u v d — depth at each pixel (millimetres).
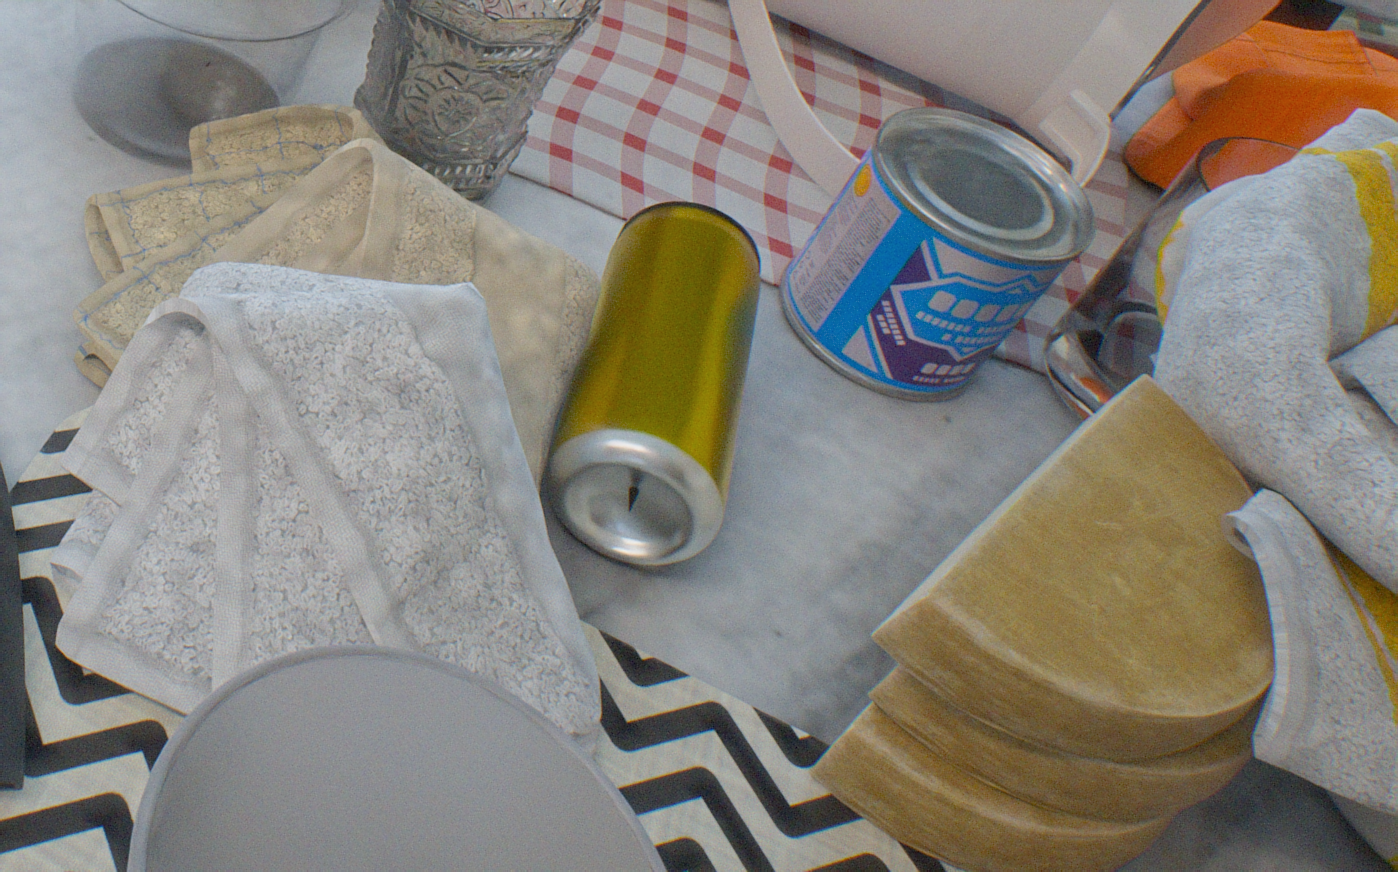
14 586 446
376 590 431
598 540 503
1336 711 409
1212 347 476
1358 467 430
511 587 449
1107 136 685
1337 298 485
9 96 634
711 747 458
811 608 511
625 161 678
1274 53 846
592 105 706
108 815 407
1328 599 422
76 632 438
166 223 558
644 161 681
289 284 486
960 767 435
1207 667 415
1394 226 522
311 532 439
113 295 527
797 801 450
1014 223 562
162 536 449
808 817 447
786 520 538
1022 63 708
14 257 563
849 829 447
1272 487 459
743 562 520
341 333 452
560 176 660
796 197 683
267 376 449
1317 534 445
